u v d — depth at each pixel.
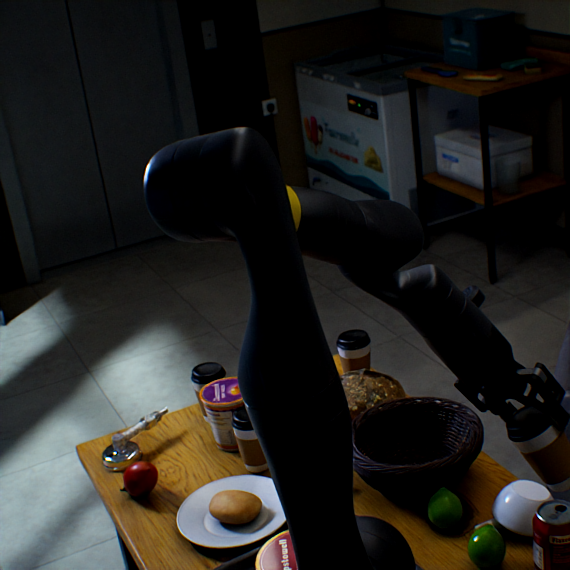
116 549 3.142
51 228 5.440
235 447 1.802
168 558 1.550
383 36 5.830
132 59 5.354
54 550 3.177
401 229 1.092
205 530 1.592
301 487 0.919
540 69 4.353
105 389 4.136
